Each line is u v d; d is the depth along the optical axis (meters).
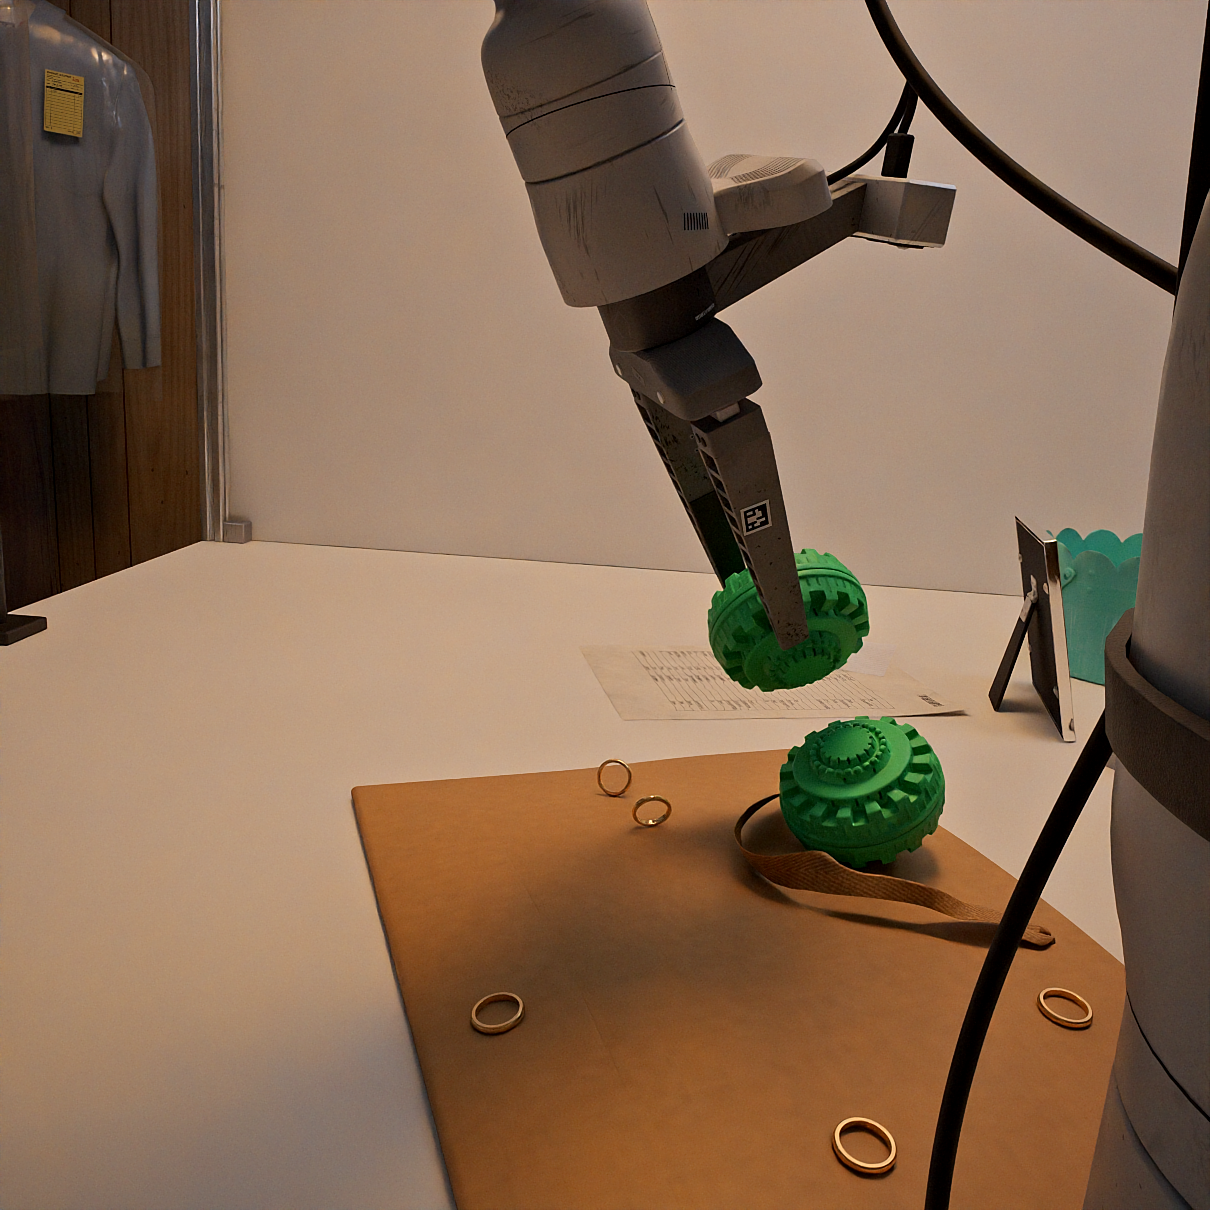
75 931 0.481
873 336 1.306
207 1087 0.386
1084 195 1.250
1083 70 1.219
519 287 1.328
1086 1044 0.407
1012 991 0.434
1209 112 0.172
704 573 1.388
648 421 0.526
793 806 0.521
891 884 0.474
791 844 0.547
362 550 1.406
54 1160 0.347
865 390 1.321
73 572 2.822
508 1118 0.363
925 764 0.513
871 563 1.370
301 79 1.292
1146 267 0.186
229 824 0.597
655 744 0.762
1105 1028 0.417
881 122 1.250
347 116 1.298
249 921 0.499
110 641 0.932
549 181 0.406
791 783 0.534
